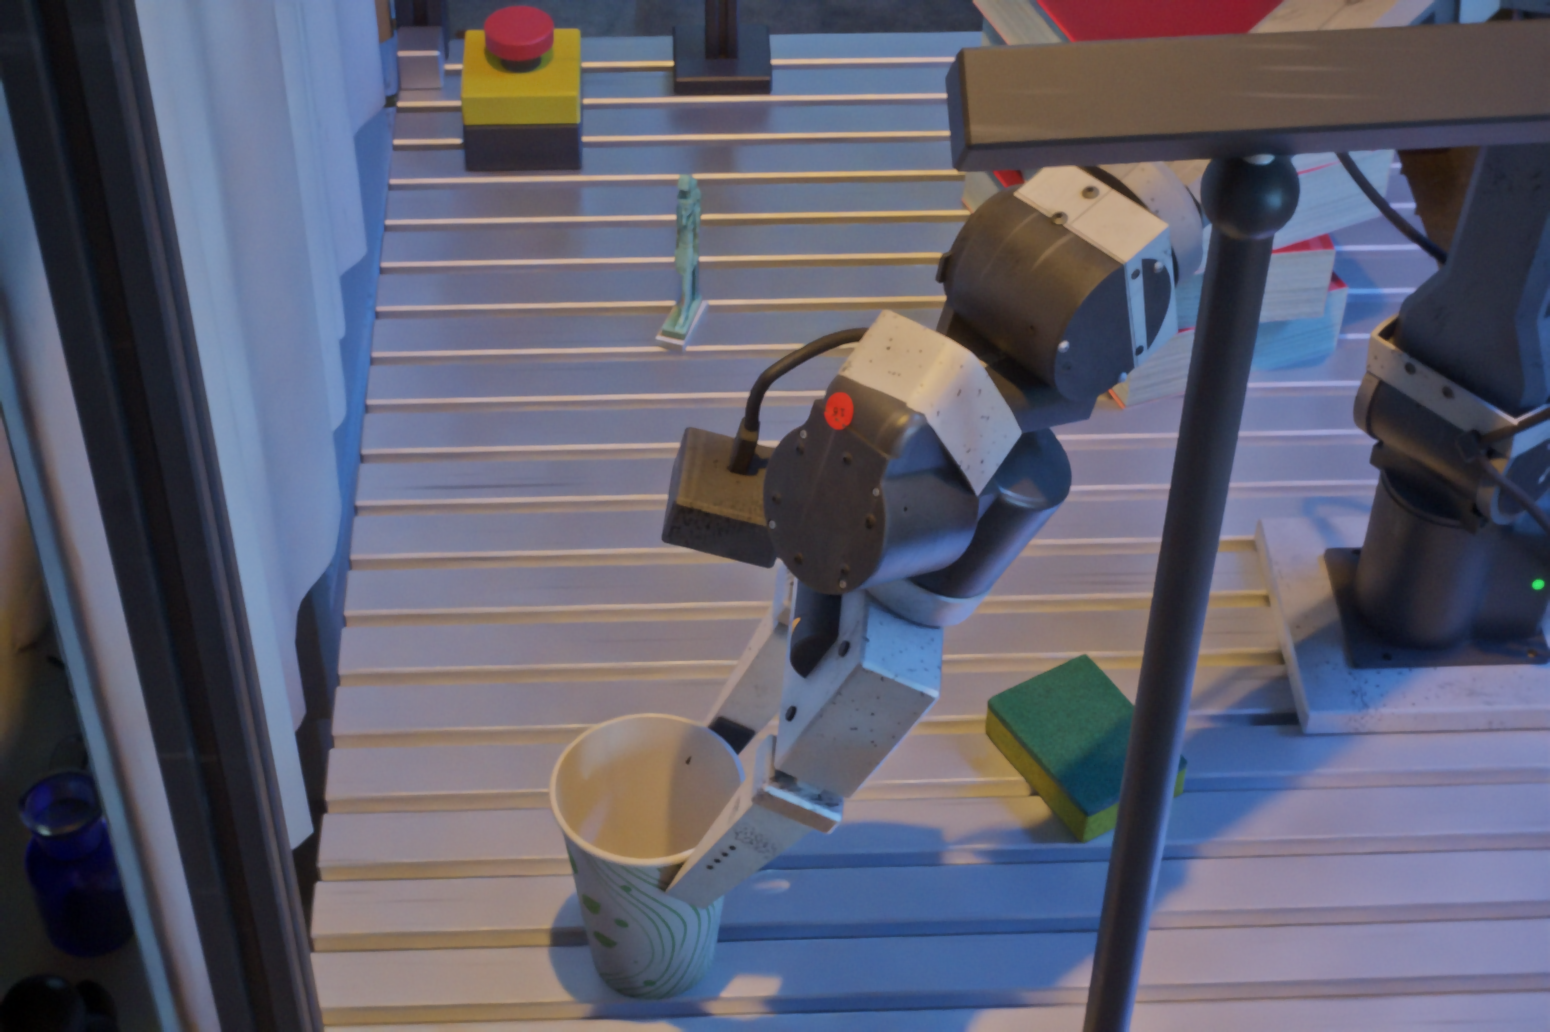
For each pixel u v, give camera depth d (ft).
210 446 2.466
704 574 4.269
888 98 5.245
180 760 2.673
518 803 3.949
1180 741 2.890
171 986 3.040
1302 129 2.271
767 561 3.083
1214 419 2.543
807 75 5.290
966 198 4.979
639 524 4.351
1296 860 3.857
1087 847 3.876
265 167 3.742
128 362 2.331
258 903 2.841
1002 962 3.719
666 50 5.349
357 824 3.886
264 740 2.755
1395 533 3.957
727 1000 3.672
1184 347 4.523
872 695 3.047
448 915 3.767
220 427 3.300
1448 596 3.990
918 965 3.713
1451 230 8.992
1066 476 3.033
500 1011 3.668
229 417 3.311
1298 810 3.925
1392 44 2.284
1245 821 3.909
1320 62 2.277
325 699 6.834
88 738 2.651
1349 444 4.513
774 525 2.931
